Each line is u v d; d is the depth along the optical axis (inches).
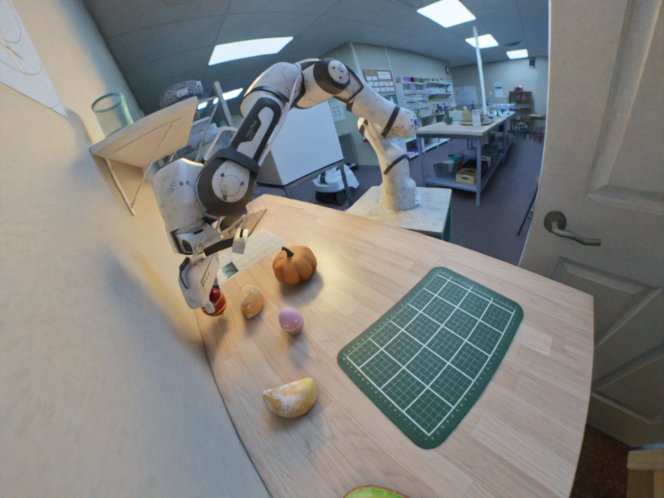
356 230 25.25
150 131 14.59
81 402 2.79
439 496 4.68
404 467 6.29
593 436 12.88
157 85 71.64
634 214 7.12
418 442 7.05
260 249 28.05
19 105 3.44
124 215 13.76
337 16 66.73
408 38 105.08
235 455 7.40
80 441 2.12
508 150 140.30
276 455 8.10
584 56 5.66
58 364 2.77
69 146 7.12
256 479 6.79
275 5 48.34
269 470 7.37
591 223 10.49
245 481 6.06
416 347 11.66
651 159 5.10
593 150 8.22
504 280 12.88
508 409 6.43
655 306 6.83
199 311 20.57
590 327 6.81
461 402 7.86
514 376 7.56
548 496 2.91
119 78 35.51
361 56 114.20
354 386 10.90
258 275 23.22
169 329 11.98
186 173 13.43
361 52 112.89
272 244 28.22
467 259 16.12
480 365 9.00
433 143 182.11
